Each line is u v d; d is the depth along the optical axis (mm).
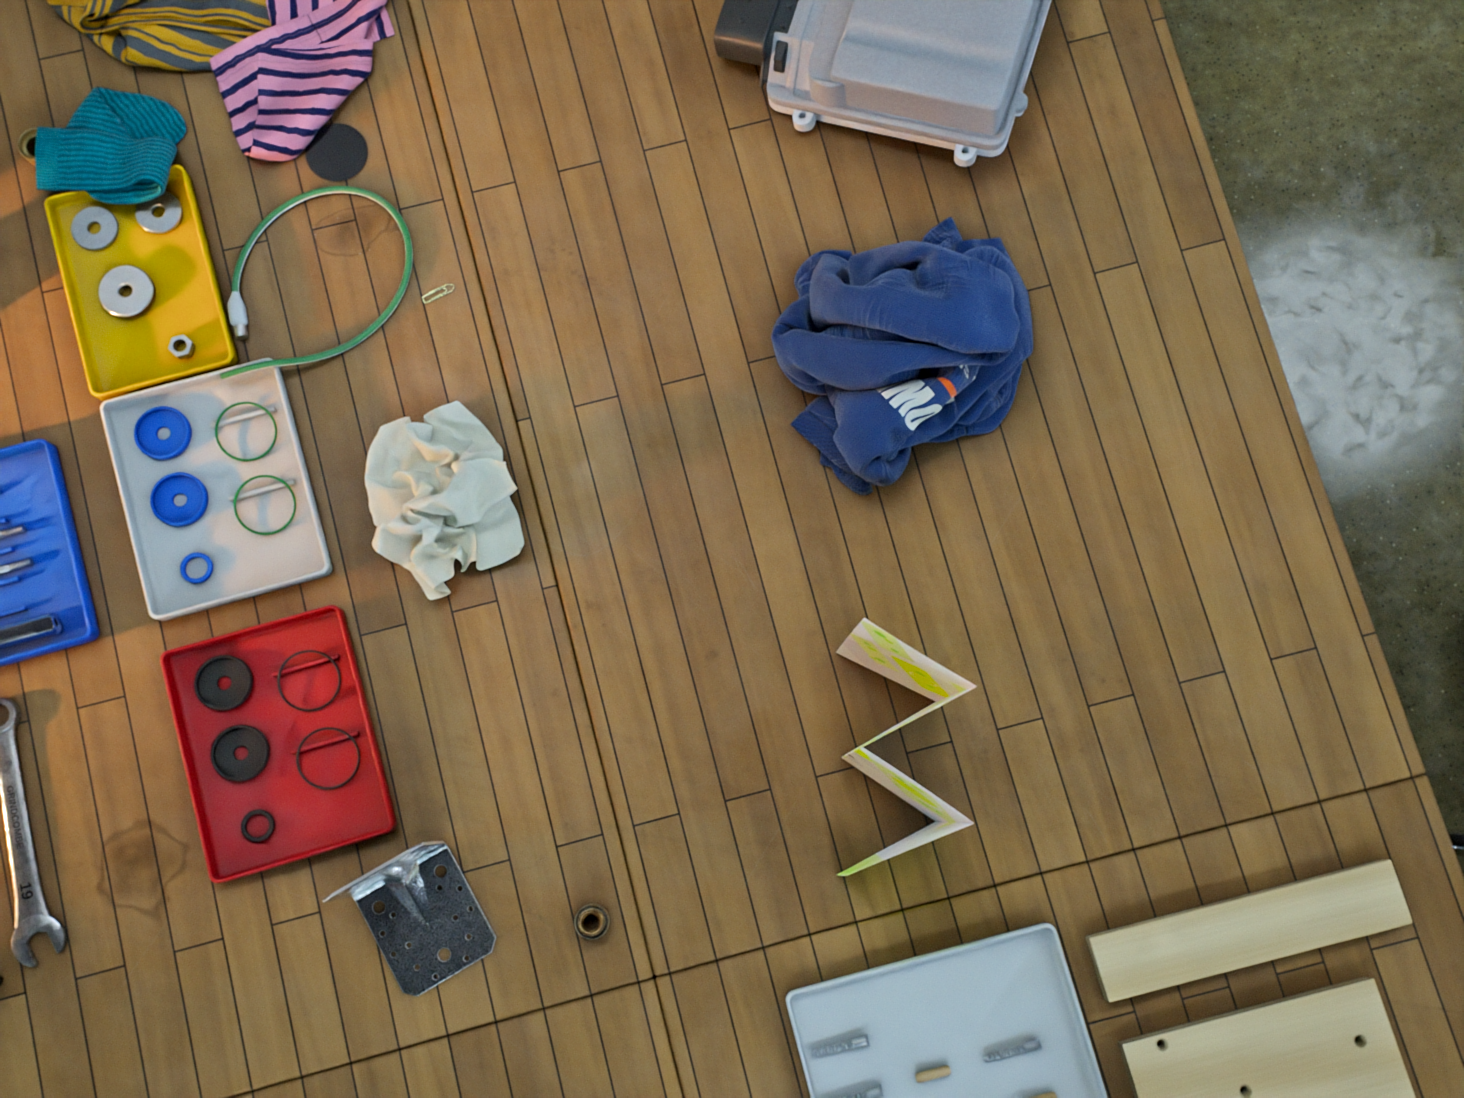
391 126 1410
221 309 1361
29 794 1302
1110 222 1393
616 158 1405
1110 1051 1264
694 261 1387
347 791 1299
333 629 1324
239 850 1291
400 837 1295
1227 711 1314
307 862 1292
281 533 1339
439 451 1335
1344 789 1302
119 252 1385
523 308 1379
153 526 1340
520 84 1417
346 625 1319
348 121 1411
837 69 1333
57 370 1369
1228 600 1331
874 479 1292
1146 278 1383
